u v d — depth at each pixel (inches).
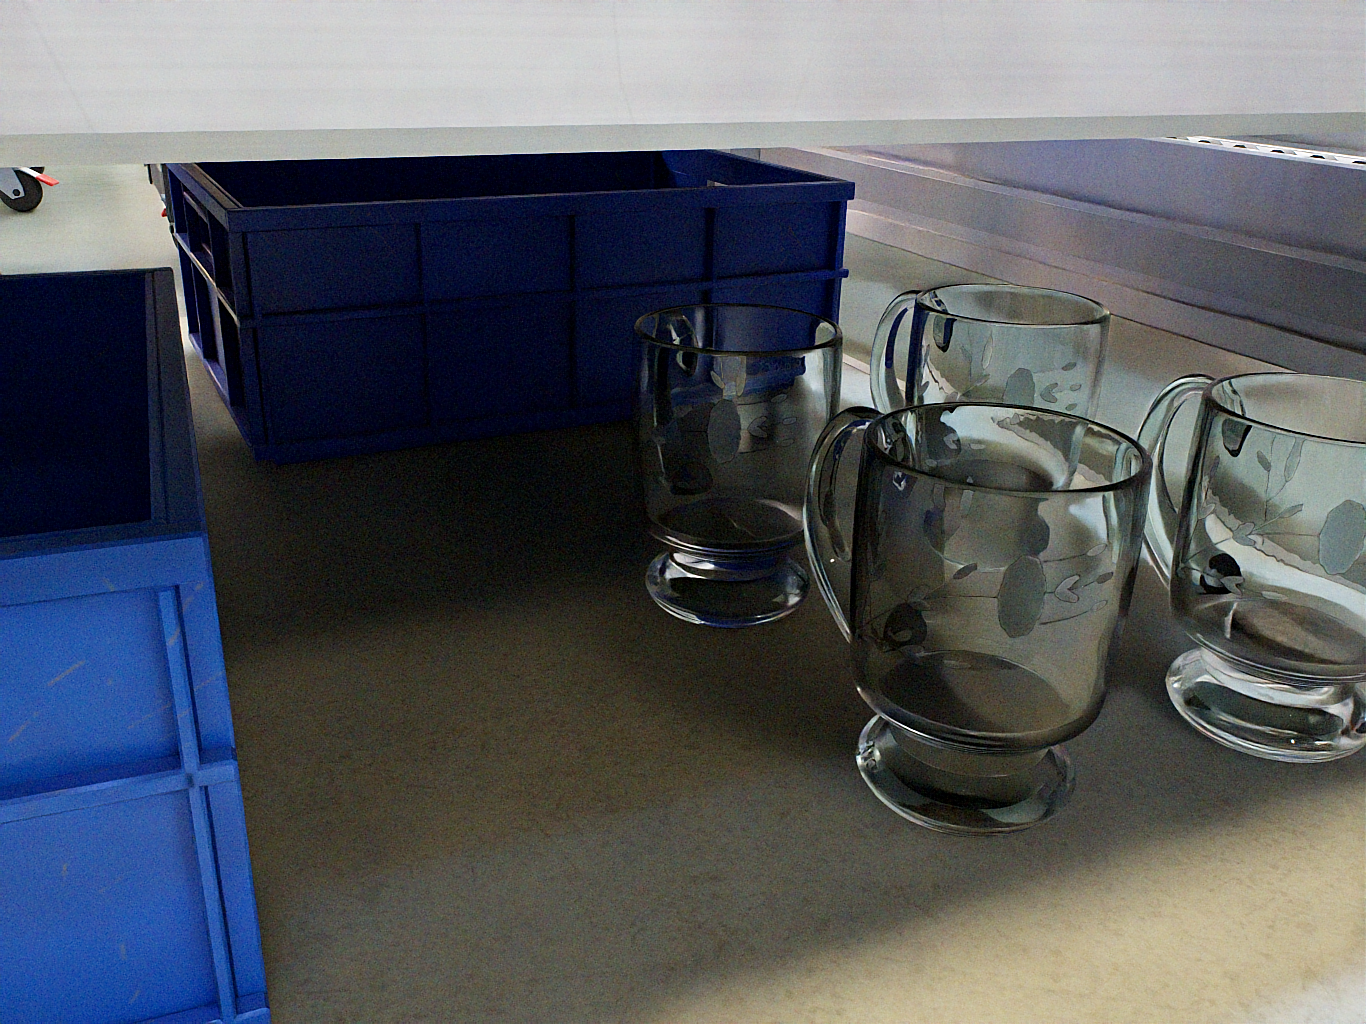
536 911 15.01
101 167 117.30
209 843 11.66
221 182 36.23
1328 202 31.36
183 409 13.63
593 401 31.80
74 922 11.77
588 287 30.62
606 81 3.26
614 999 13.72
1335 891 15.71
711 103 3.40
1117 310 38.40
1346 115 4.44
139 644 11.03
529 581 23.49
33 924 11.62
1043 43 3.79
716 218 31.20
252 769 17.60
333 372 28.49
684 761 18.05
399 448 30.06
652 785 17.48
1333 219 31.30
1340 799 17.56
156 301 18.32
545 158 40.38
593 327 31.06
